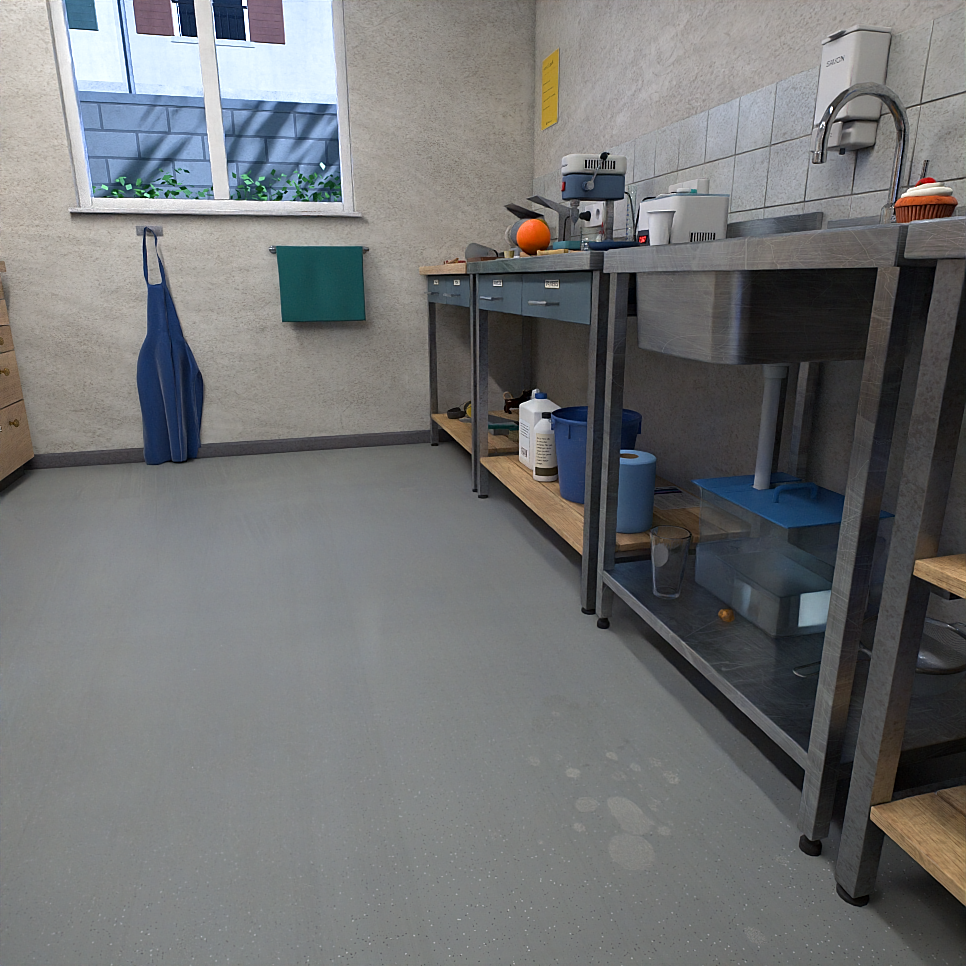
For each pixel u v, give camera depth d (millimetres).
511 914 959
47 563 2166
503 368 3726
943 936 922
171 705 1437
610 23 2608
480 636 1704
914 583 834
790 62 1733
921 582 836
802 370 1707
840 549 936
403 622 1776
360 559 2178
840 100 1314
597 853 1059
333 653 1632
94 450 3308
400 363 3576
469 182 3430
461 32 3244
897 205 982
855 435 895
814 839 1039
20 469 3130
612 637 1694
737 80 1933
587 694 1463
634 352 2628
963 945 909
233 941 923
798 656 1299
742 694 1182
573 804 1158
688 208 1725
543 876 1019
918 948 906
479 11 3240
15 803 1170
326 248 3263
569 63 2984
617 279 1501
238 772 1240
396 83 3229
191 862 1049
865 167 1535
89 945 919
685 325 1309
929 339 779
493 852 1063
